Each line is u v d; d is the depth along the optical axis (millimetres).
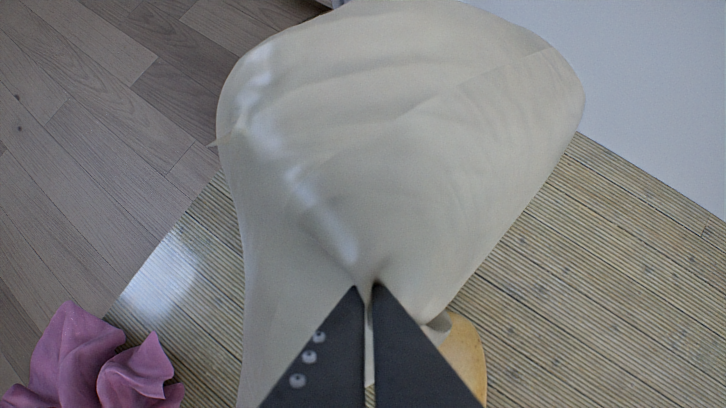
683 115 305
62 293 1291
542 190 391
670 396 321
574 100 184
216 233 406
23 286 1312
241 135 154
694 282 349
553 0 301
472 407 74
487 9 350
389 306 118
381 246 123
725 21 225
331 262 144
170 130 1454
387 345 97
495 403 335
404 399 77
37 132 1519
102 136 1477
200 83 1508
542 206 386
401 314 113
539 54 179
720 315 337
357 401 78
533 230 380
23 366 1219
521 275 368
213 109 1465
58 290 1296
